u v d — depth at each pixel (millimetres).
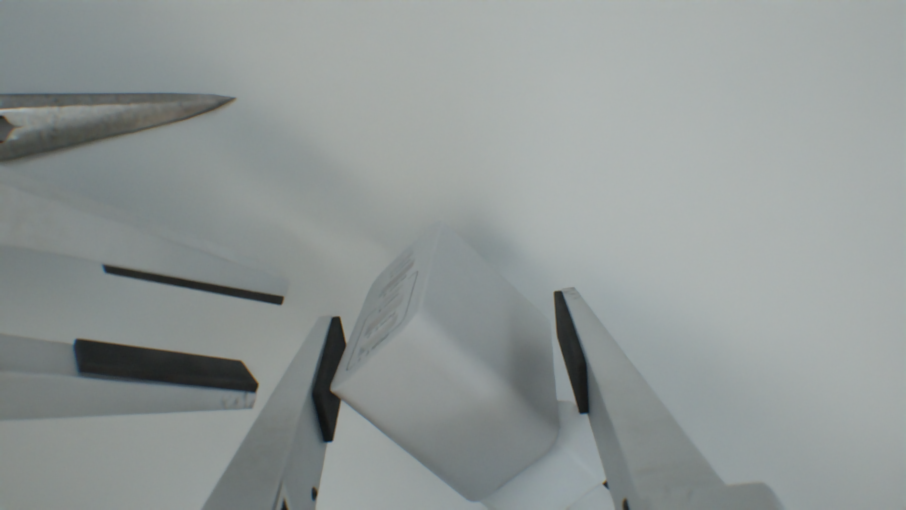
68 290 244
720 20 250
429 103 247
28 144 241
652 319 247
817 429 248
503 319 169
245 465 122
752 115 249
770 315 248
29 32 245
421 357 142
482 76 248
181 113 244
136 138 245
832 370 248
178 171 245
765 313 248
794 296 248
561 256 247
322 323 170
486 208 247
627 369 136
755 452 247
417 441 151
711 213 248
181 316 244
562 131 248
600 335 149
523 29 248
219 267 128
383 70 247
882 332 249
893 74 250
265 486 117
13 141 240
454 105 247
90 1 246
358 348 156
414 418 148
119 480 243
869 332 249
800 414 248
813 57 250
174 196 245
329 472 244
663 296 247
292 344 245
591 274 247
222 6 246
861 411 248
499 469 152
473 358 145
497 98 248
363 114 247
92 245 115
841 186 249
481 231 247
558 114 248
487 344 154
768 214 249
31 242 110
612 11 249
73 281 244
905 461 248
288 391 143
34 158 244
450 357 143
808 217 249
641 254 248
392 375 144
